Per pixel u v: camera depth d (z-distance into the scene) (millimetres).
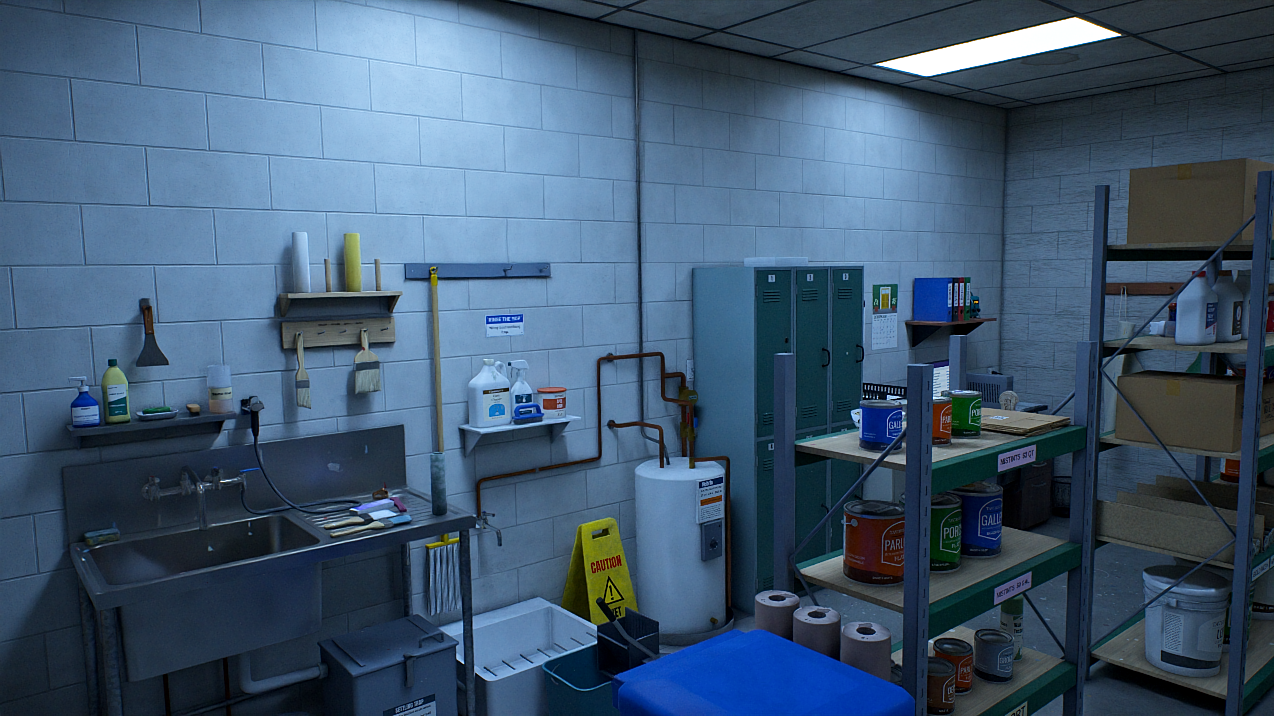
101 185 2875
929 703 2331
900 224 5764
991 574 2339
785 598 2265
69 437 2869
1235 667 3230
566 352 4119
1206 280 3365
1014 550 2535
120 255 2924
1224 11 4098
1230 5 4004
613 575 4039
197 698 3181
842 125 5305
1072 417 6326
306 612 2835
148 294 2986
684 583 4105
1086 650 3658
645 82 4304
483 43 3725
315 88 3292
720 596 4218
